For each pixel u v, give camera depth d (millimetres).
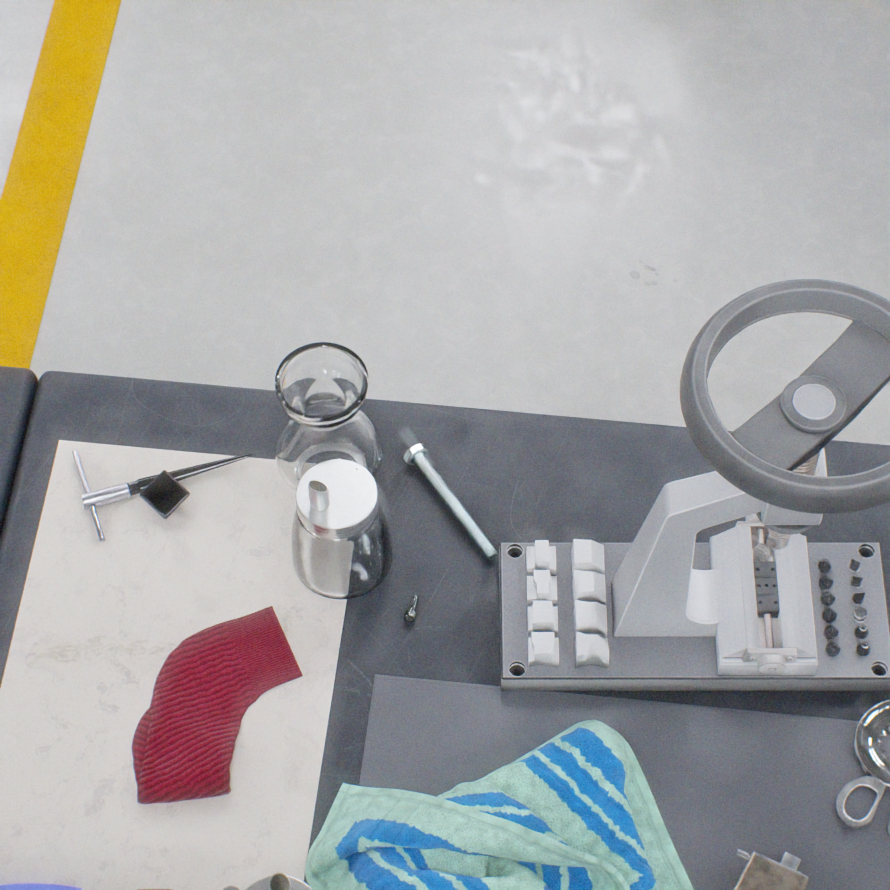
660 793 1763
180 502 1883
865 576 1838
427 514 1896
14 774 1777
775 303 1586
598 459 1922
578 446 1929
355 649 1832
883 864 1731
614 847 1717
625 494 1904
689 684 1799
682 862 1734
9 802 1765
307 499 1777
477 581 1863
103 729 1796
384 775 1772
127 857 1741
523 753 1781
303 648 1831
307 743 1788
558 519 1892
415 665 1824
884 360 1578
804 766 1773
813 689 1807
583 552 1825
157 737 1781
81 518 1895
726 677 1791
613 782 1736
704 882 1725
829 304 1590
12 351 3185
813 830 1746
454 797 1719
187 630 1840
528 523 1891
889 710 1789
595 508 1897
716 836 1744
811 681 1795
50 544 1883
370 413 1948
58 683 1817
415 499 1903
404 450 1928
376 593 1858
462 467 1919
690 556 1712
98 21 3499
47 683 1817
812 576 1838
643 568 1727
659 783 1767
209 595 1857
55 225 3298
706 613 1797
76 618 1847
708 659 1799
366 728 1796
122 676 1820
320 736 1791
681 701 1806
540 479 1912
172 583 1863
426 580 1864
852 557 1847
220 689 1809
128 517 1895
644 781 1763
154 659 1827
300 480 1786
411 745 1785
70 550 1879
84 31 3489
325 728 1795
